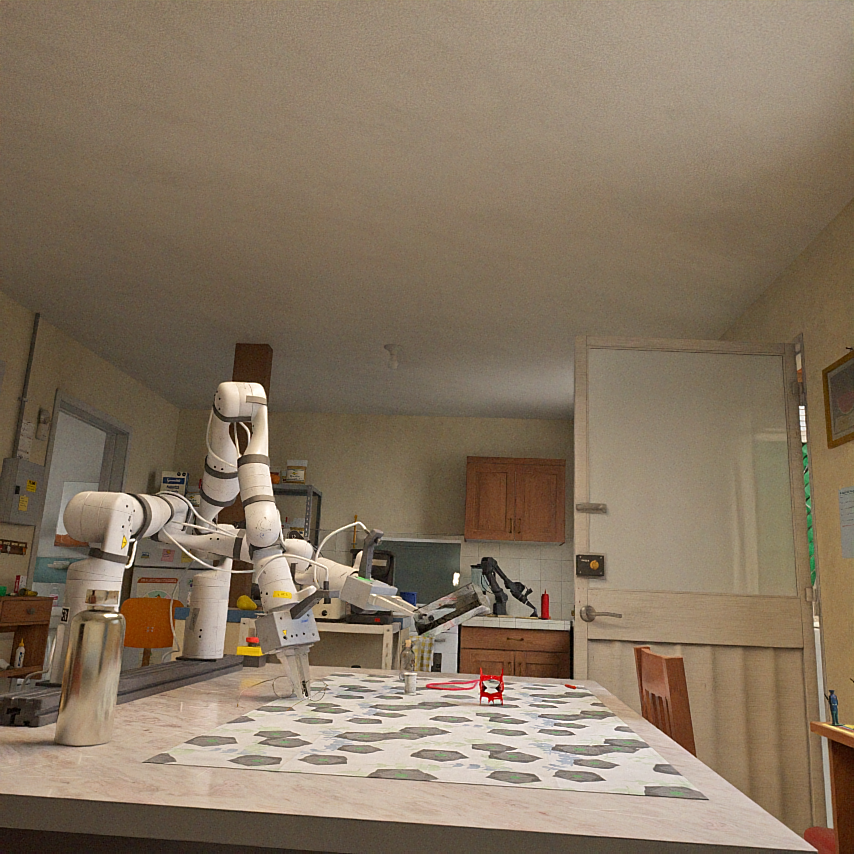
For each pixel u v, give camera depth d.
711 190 2.650
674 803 0.848
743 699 2.785
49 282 3.726
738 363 3.063
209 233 3.137
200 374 5.213
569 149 2.448
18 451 4.053
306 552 1.775
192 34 2.013
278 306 3.906
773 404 3.025
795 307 3.112
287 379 5.241
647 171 2.552
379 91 2.207
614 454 2.983
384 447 6.077
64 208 2.981
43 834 0.767
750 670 2.817
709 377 3.051
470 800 0.822
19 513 3.938
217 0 1.893
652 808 0.823
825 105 2.182
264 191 2.788
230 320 4.141
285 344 4.502
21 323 4.051
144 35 2.025
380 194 2.773
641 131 2.339
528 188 2.689
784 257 3.124
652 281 3.409
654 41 1.965
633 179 2.603
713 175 2.558
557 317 3.888
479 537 5.568
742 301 3.585
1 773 0.848
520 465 5.669
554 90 2.170
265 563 1.557
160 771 0.890
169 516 1.655
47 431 4.328
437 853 0.725
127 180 2.754
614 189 2.671
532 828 0.730
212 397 5.826
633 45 1.982
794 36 1.927
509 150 2.468
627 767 1.022
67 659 1.036
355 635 3.392
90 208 2.972
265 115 2.342
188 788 0.820
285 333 4.310
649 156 2.466
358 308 3.885
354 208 2.882
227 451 1.761
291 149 2.516
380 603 1.618
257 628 1.522
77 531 1.338
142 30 2.007
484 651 5.131
